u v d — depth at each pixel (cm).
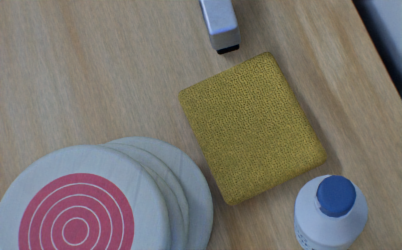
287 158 35.0
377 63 37.6
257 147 35.5
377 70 37.5
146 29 40.9
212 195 36.4
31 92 40.7
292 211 35.3
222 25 35.9
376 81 37.2
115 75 40.1
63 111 39.8
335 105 37.1
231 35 36.6
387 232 34.1
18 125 40.0
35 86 40.8
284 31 39.3
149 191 31.1
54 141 39.2
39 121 39.8
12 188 32.3
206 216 34.1
